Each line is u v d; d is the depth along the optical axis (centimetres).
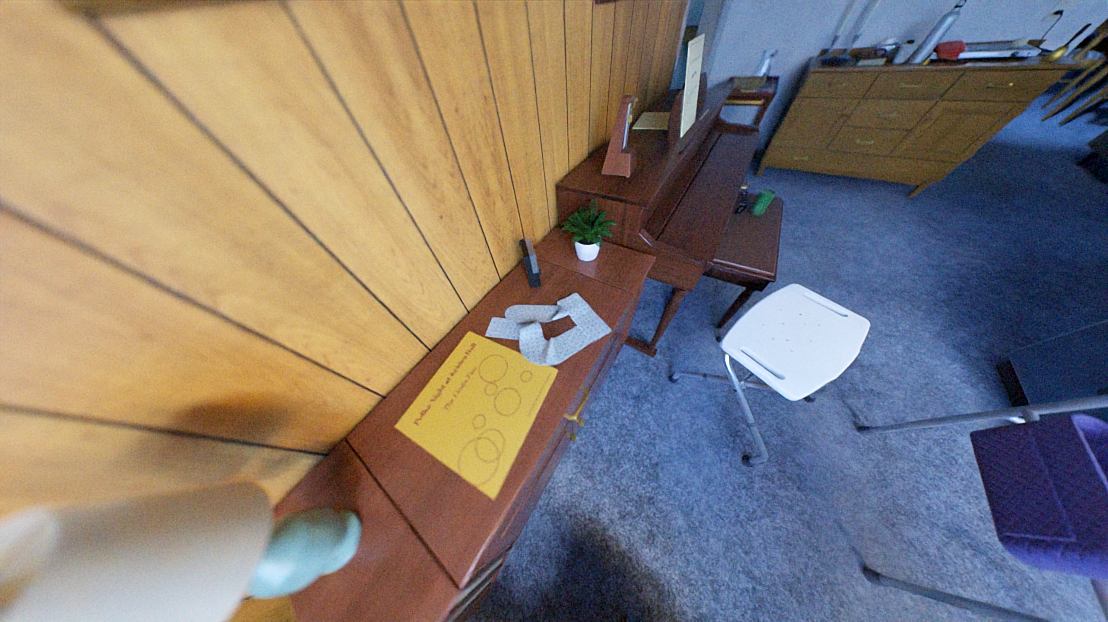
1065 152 216.0
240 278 35.9
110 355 29.2
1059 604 73.8
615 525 98.2
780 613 79.6
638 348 139.1
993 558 80.9
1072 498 50.8
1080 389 89.0
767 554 88.1
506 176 72.3
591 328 70.9
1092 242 153.6
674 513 98.3
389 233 51.3
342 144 39.5
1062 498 51.9
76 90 22.2
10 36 19.4
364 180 44.0
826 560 85.4
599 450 115.3
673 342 145.1
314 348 47.9
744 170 119.6
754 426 91.6
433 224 58.9
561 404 59.1
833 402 115.6
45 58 20.7
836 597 80.1
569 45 72.0
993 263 152.5
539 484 73.6
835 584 81.8
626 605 84.7
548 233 105.5
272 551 35.3
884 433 105.8
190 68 26.4
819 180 231.8
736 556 88.8
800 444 107.2
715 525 94.6
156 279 29.9
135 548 22.0
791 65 214.7
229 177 31.5
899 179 197.1
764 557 87.8
